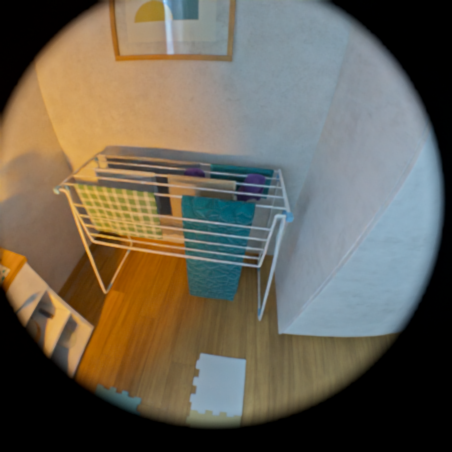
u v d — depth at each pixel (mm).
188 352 1076
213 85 854
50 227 1154
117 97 937
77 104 980
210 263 974
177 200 927
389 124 457
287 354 1071
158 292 1352
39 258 1077
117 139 1089
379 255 566
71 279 1352
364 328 962
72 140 1129
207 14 676
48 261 1149
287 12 640
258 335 1158
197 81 851
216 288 1137
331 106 815
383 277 637
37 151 1002
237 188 998
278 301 1285
